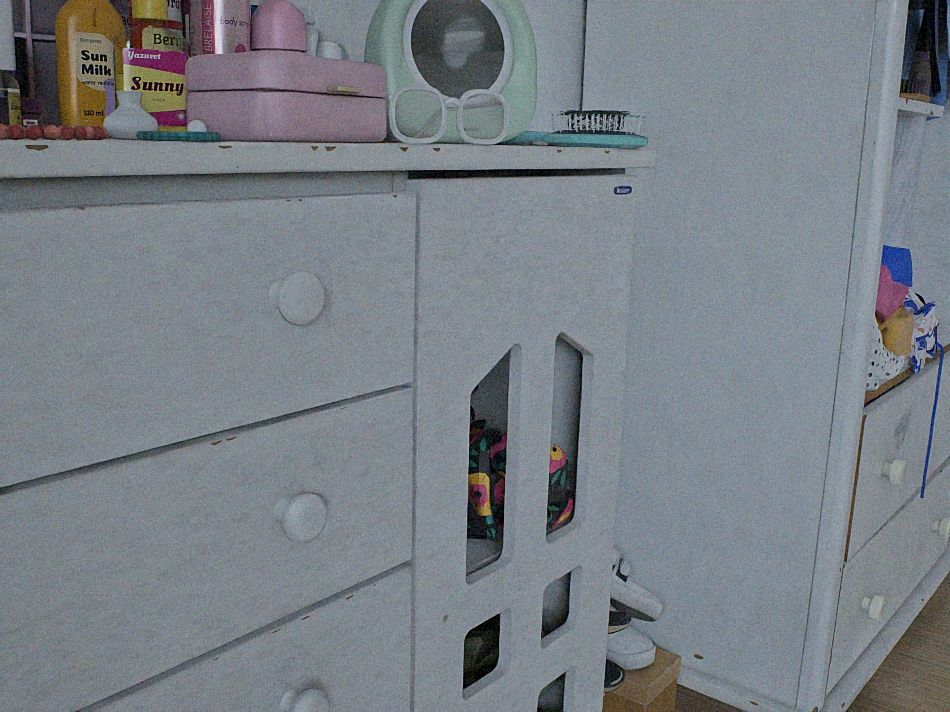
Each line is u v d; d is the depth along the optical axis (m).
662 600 1.544
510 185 0.755
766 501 1.398
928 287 1.920
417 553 0.740
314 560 0.654
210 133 0.522
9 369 0.466
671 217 1.426
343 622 0.687
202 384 0.558
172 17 0.704
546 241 0.806
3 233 0.452
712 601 1.483
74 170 0.464
